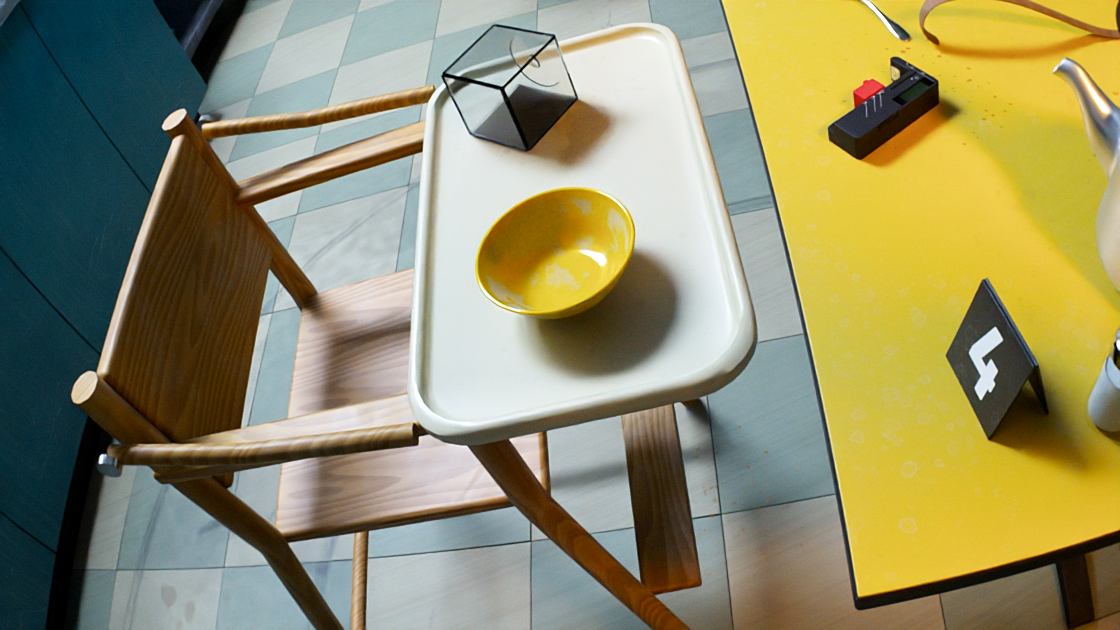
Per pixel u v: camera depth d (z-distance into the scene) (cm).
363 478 86.7
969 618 110.2
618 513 137.3
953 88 70.0
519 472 74.0
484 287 63.9
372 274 186.8
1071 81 50.1
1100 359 51.3
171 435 71.3
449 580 137.9
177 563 154.0
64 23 174.7
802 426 137.4
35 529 144.4
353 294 103.5
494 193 76.8
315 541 149.2
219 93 261.7
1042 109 65.8
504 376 64.3
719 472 136.8
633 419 113.3
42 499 149.1
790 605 120.2
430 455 86.3
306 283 104.6
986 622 108.9
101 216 186.5
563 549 83.7
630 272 67.0
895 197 64.7
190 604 147.4
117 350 66.0
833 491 129.1
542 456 82.8
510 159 79.1
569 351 64.0
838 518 126.2
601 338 63.9
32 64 162.3
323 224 202.5
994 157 64.2
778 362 145.9
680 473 106.7
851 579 49.0
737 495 133.5
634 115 78.1
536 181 76.2
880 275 60.8
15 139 156.2
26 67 160.1
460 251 73.6
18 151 157.2
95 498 170.6
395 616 136.3
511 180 77.2
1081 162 61.4
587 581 131.6
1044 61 69.2
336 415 68.5
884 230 63.1
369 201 202.5
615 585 88.8
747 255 161.6
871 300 59.7
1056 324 54.0
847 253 62.8
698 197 69.8
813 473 131.9
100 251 184.5
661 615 95.2
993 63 70.6
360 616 110.4
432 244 74.8
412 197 198.7
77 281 174.6
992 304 48.9
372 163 89.2
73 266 173.8
